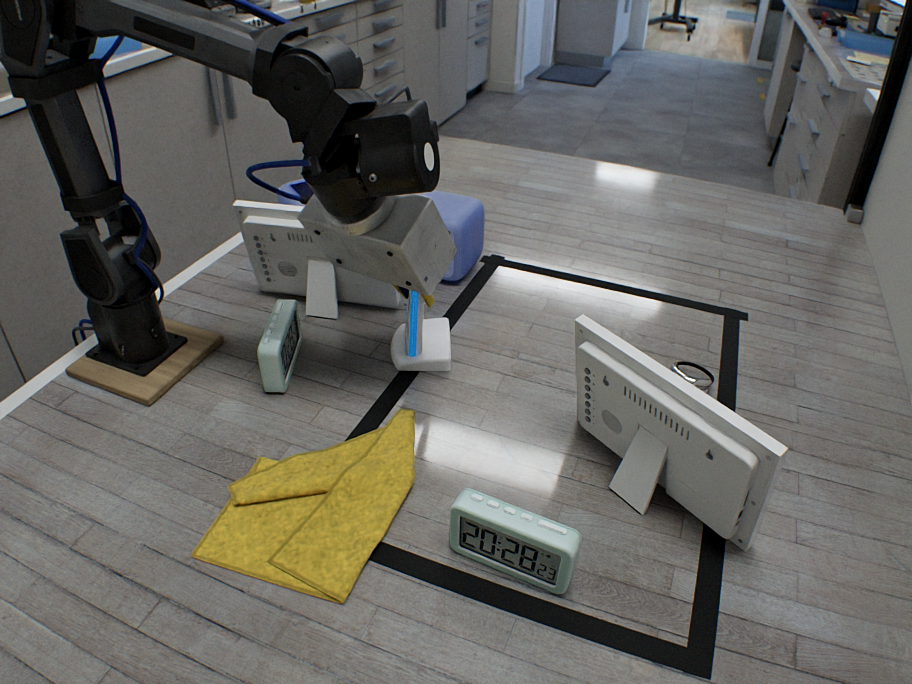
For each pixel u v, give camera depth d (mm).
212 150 2158
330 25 2635
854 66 2027
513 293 930
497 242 1055
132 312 715
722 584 549
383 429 694
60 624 497
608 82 5185
